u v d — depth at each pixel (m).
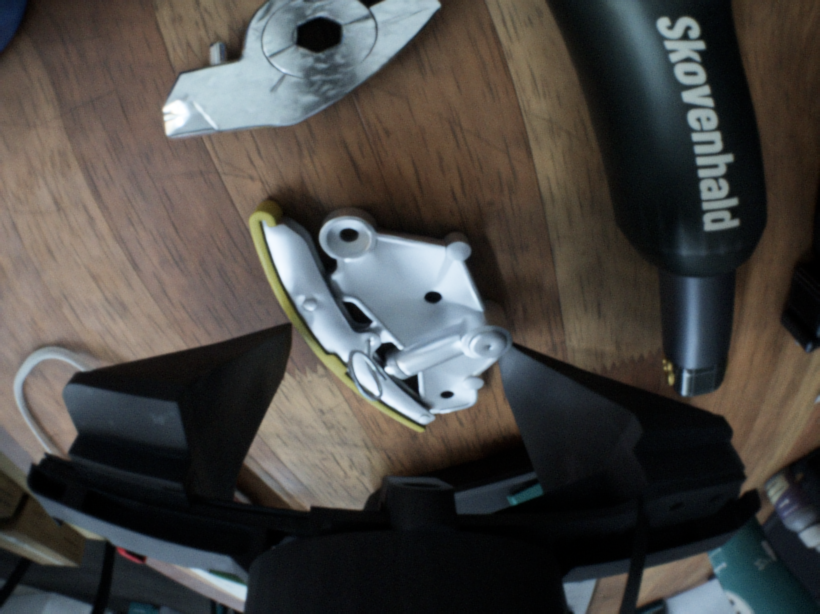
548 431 0.128
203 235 0.143
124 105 0.113
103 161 0.123
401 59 0.117
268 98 0.106
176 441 0.086
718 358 0.146
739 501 0.091
